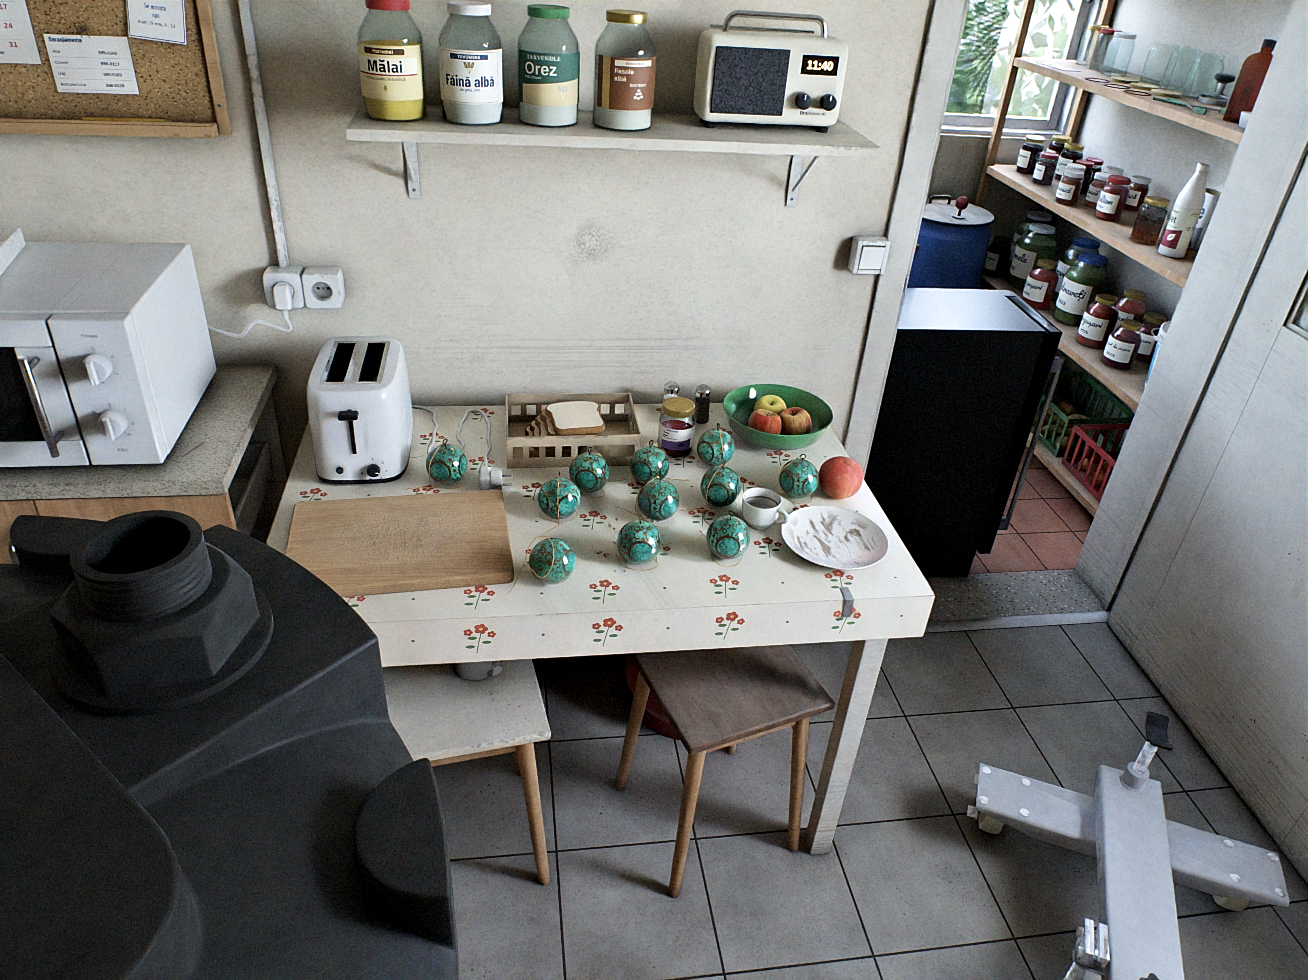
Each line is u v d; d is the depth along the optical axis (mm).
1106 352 3005
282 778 657
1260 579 2083
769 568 1551
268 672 687
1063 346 3160
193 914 536
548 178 1740
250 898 570
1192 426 2300
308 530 1517
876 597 1505
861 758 2182
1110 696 2415
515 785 2049
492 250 1800
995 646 2554
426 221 1750
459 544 1513
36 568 847
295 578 781
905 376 2395
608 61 1489
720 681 1739
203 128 1561
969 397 2456
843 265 1930
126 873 514
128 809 550
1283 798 2016
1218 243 2256
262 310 1796
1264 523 2070
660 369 2000
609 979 1693
